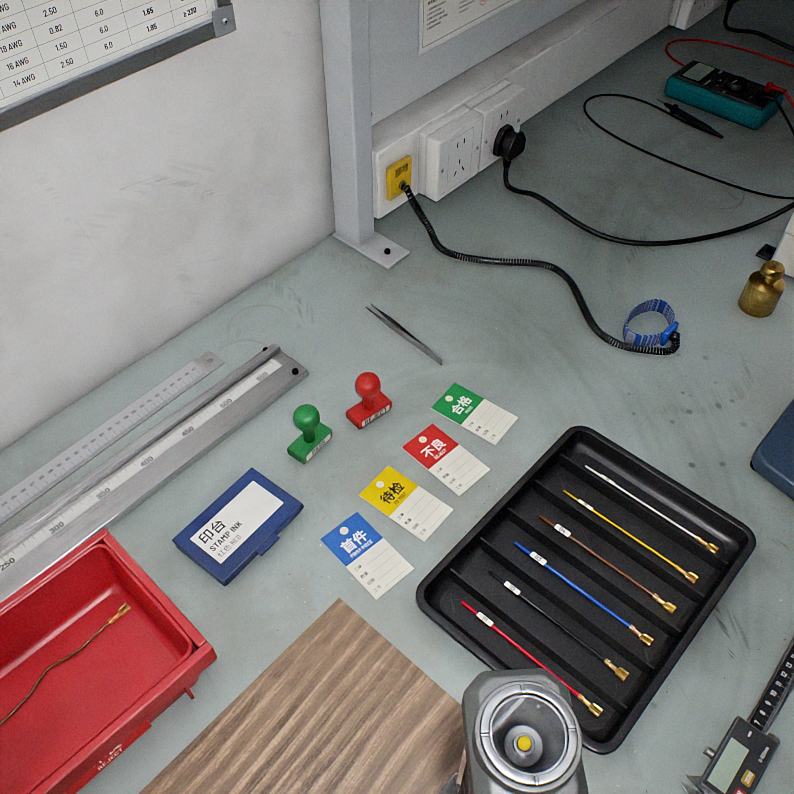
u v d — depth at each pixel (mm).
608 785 582
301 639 654
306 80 842
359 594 681
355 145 875
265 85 803
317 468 767
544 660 640
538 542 711
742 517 731
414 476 761
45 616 640
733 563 679
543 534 698
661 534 716
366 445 785
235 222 874
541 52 1060
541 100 1124
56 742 598
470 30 958
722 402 822
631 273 955
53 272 728
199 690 627
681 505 731
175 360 861
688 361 860
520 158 1115
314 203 960
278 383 826
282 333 888
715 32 1368
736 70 1280
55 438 791
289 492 749
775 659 644
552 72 1106
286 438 791
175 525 726
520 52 1059
